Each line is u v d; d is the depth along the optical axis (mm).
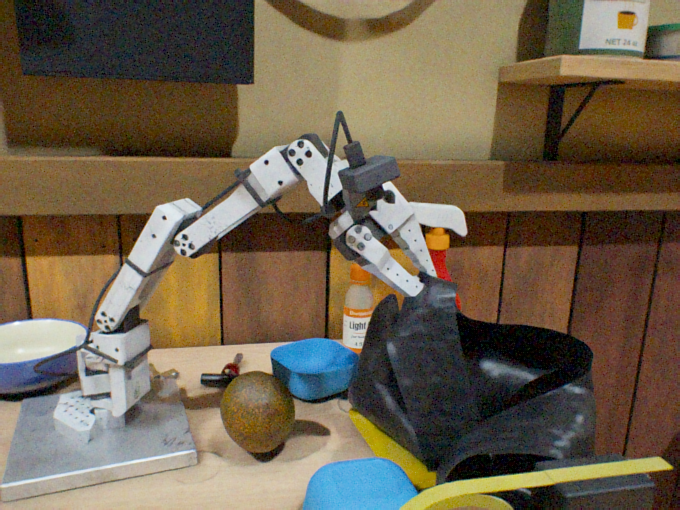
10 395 688
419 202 792
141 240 513
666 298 1020
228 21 666
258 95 793
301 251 859
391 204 483
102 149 769
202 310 851
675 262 1004
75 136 758
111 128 765
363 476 479
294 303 877
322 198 472
